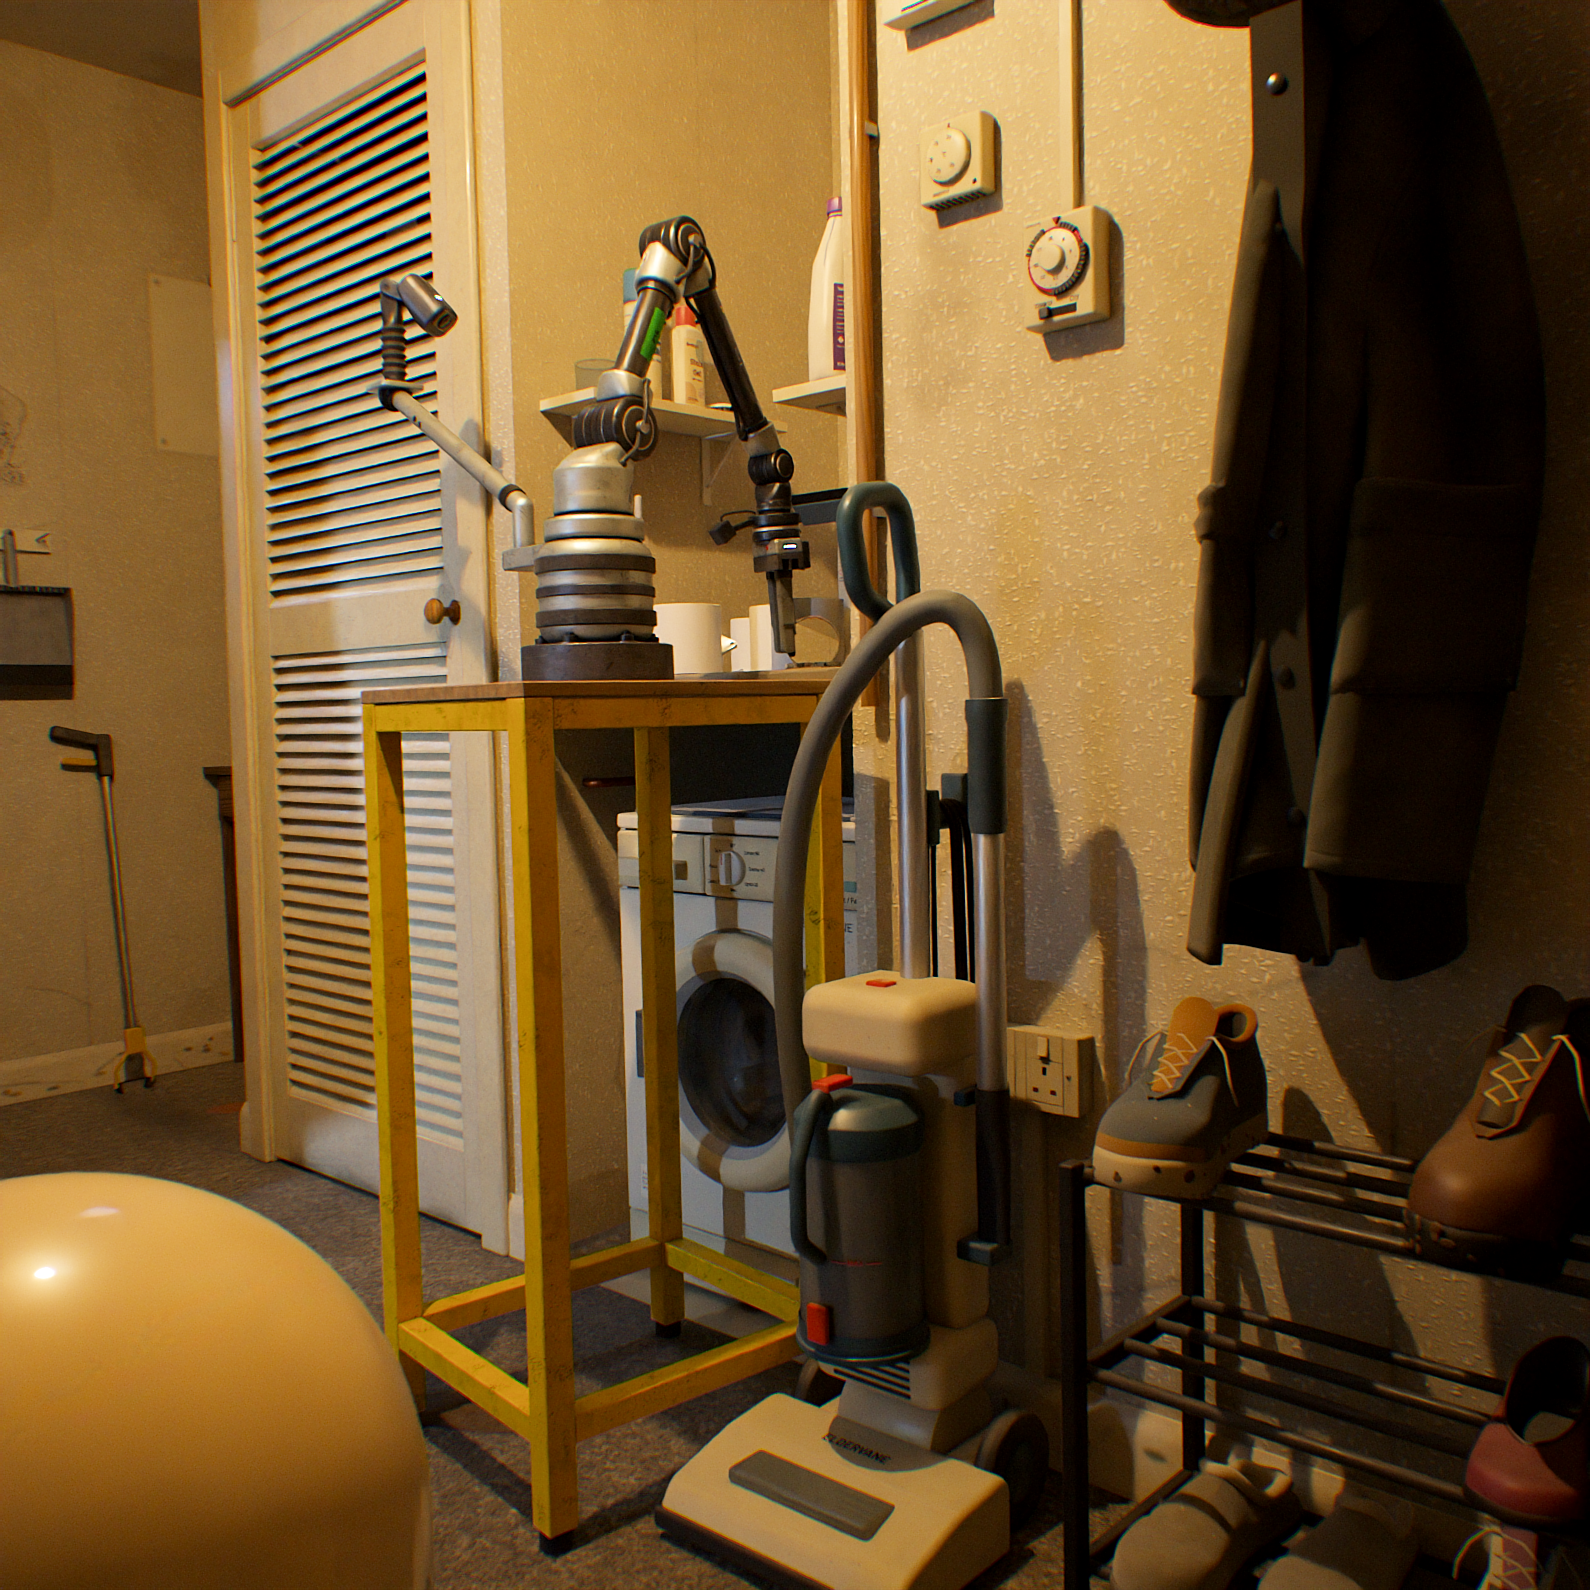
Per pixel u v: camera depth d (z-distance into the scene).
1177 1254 1.530
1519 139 1.251
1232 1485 1.318
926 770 1.719
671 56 2.436
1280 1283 1.454
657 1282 1.992
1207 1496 1.299
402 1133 1.730
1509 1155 1.044
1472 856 1.308
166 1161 2.853
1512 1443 1.097
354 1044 2.618
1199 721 1.226
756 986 1.963
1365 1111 1.386
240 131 2.712
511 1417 1.529
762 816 2.017
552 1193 1.468
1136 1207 1.560
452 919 2.388
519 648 2.236
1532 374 1.169
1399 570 1.143
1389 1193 1.254
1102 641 1.551
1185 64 1.452
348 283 2.496
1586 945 1.249
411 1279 1.742
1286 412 1.134
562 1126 1.473
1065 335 1.561
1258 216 1.125
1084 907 1.583
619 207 2.361
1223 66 1.426
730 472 2.556
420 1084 2.502
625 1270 1.942
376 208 2.441
